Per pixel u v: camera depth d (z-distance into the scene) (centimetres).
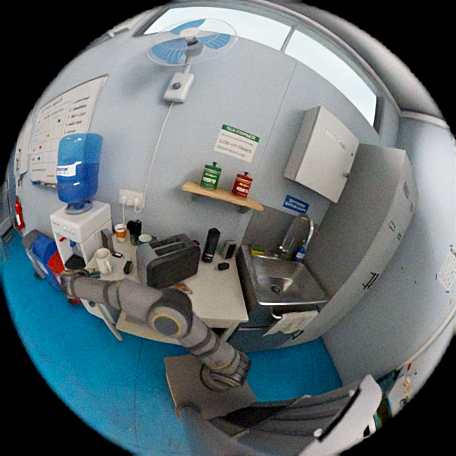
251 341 80.9
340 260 74.8
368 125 59.7
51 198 48.7
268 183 79.1
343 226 77.0
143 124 51.7
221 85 48.0
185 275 62.0
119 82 31.0
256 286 65.5
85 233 44.2
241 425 12.8
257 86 49.8
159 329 20.7
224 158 69.2
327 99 52.8
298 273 102.0
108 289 20.0
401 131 52.2
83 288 18.1
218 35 16.9
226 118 58.5
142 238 68.4
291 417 10.2
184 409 18.3
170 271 52.7
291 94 52.6
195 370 36.7
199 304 56.0
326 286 80.2
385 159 45.0
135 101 42.8
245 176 64.0
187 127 58.0
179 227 84.7
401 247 70.6
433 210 35.2
